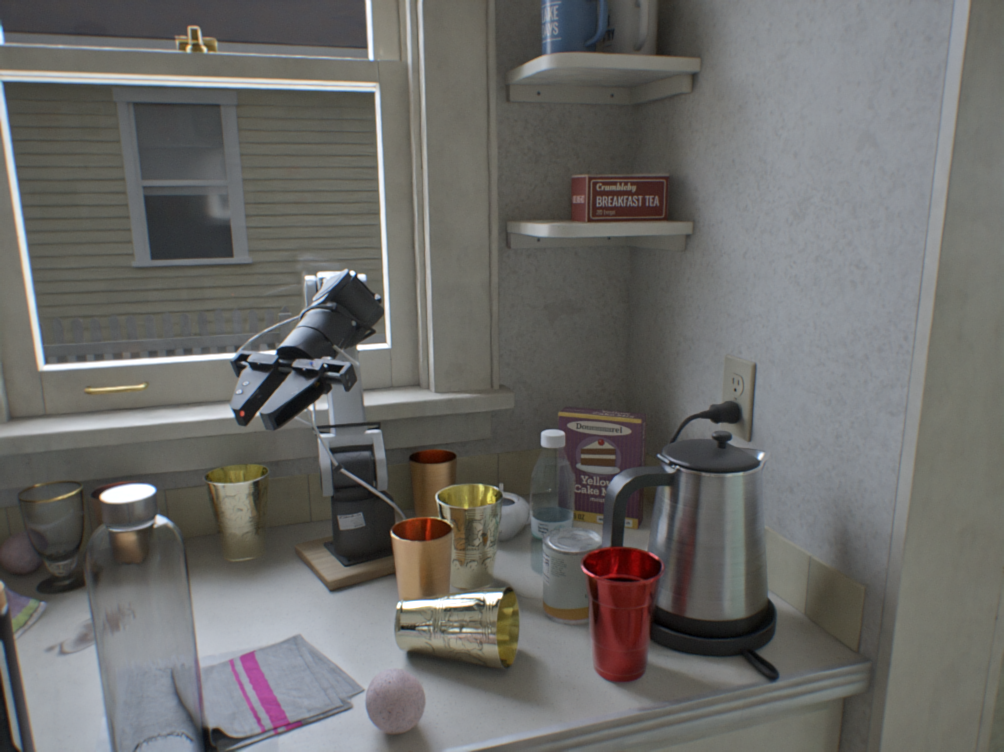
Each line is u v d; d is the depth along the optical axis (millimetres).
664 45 1238
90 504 1215
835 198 915
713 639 928
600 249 1385
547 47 1157
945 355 817
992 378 844
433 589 1002
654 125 1288
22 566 1129
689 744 893
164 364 1246
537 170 1318
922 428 830
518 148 1300
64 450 1176
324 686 876
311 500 1321
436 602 922
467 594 919
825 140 922
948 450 848
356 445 1167
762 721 923
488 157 1269
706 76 1138
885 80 831
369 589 1101
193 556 1208
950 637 915
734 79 1076
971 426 850
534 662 926
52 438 1128
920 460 839
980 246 798
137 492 704
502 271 1339
